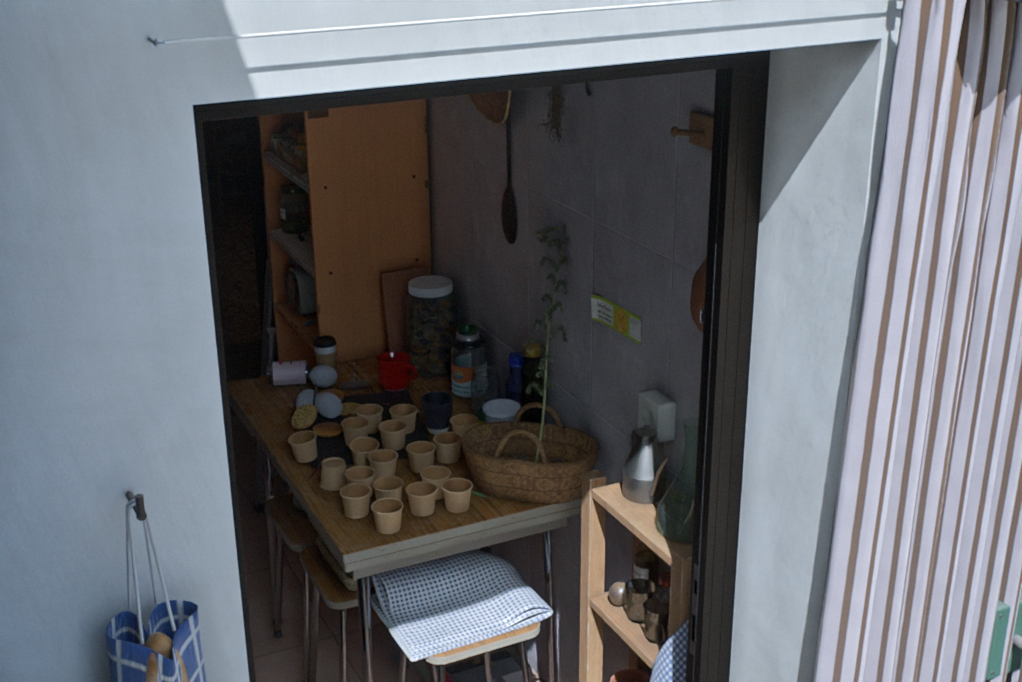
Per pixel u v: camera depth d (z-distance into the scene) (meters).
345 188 3.690
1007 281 1.878
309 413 3.430
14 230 1.331
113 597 1.515
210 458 1.509
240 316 6.438
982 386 1.901
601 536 2.835
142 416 1.457
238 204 8.369
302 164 3.779
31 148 1.311
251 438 5.144
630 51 1.568
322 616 3.973
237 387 3.694
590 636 2.919
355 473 3.101
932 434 1.927
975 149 1.753
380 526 2.909
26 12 1.267
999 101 1.716
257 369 5.802
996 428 1.955
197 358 1.462
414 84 1.718
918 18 1.653
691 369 2.660
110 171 1.352
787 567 2.132
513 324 3.432
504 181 3.332
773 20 1.641
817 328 1.953
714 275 2.061
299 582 4.155
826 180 1.876
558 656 3.532
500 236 3.413
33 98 1.296
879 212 1.768
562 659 3.511
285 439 3.375
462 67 1.482
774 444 2.106
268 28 1.373
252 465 4.925
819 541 2.039
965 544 2.049
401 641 3.055
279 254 4.188
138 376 1.439
